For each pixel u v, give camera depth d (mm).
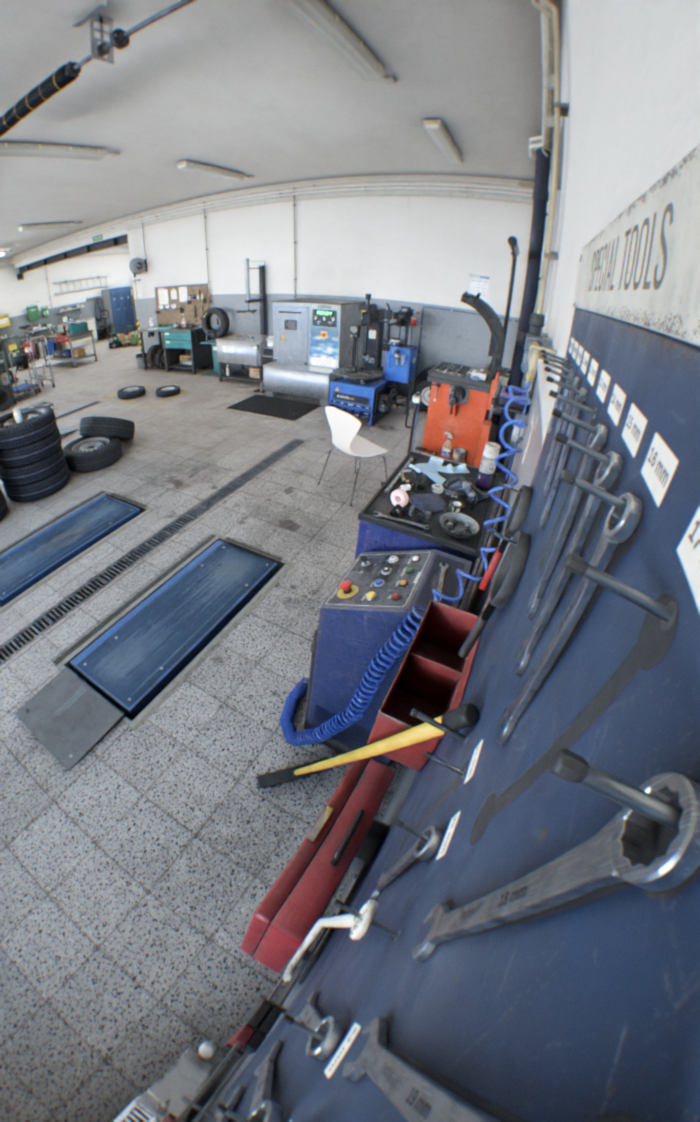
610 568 177
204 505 3568
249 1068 340
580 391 337
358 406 5008
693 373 113
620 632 142
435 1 945
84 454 4128
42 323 11662
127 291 13364
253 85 2054
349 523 3264
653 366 161
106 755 1734
